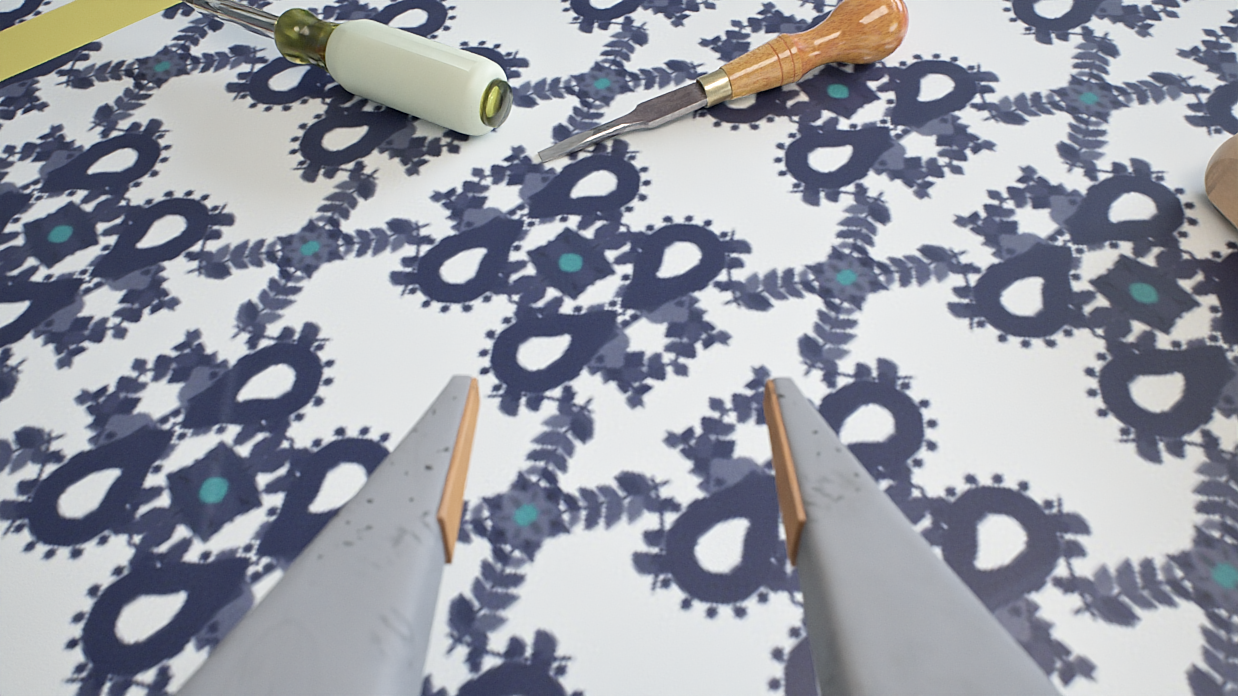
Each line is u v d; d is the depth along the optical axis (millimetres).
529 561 275
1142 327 314
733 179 364
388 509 143
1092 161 360
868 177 361
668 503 284
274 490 293
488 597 269
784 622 261
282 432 305
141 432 308
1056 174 357
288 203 367
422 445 156
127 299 342
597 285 336
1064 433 292
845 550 135
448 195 366
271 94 407
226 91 410
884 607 126
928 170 361
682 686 252
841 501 144
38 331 335
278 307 336
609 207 358
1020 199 350
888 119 379
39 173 384
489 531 281
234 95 408
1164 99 378
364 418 307
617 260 342
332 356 322
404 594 128
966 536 273
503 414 305
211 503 291
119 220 366
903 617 125
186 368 322
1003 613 260
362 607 126
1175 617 257
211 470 298
